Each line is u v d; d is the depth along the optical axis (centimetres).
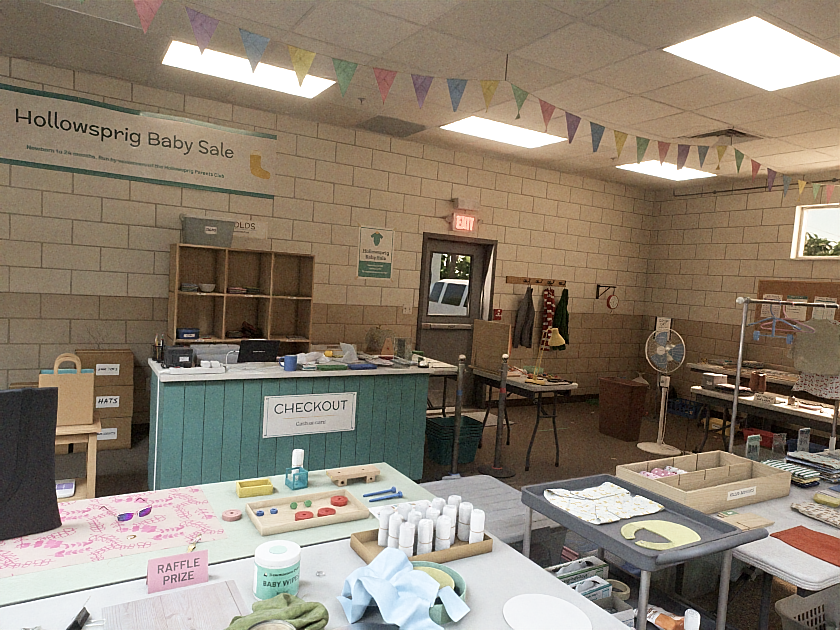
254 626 117.1
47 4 346.7
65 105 464.2
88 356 457.4
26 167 456.8
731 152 585.1
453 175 656.2
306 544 173.4
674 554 155.4
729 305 736.0
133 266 500.7
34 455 168.9
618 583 212.6
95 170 478.4
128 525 178.4
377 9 320.5
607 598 194.4
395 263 629.5
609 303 764.2
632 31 327.6
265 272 536.6
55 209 468.7
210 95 505.8
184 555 148.3
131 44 400.3
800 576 177.3
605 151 611.1
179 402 332.8
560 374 772.0
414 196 633.4
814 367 306.8
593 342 798.0
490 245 698.7
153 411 365.3
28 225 460.8
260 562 141.8
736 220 730.7
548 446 565.0
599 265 789.3
